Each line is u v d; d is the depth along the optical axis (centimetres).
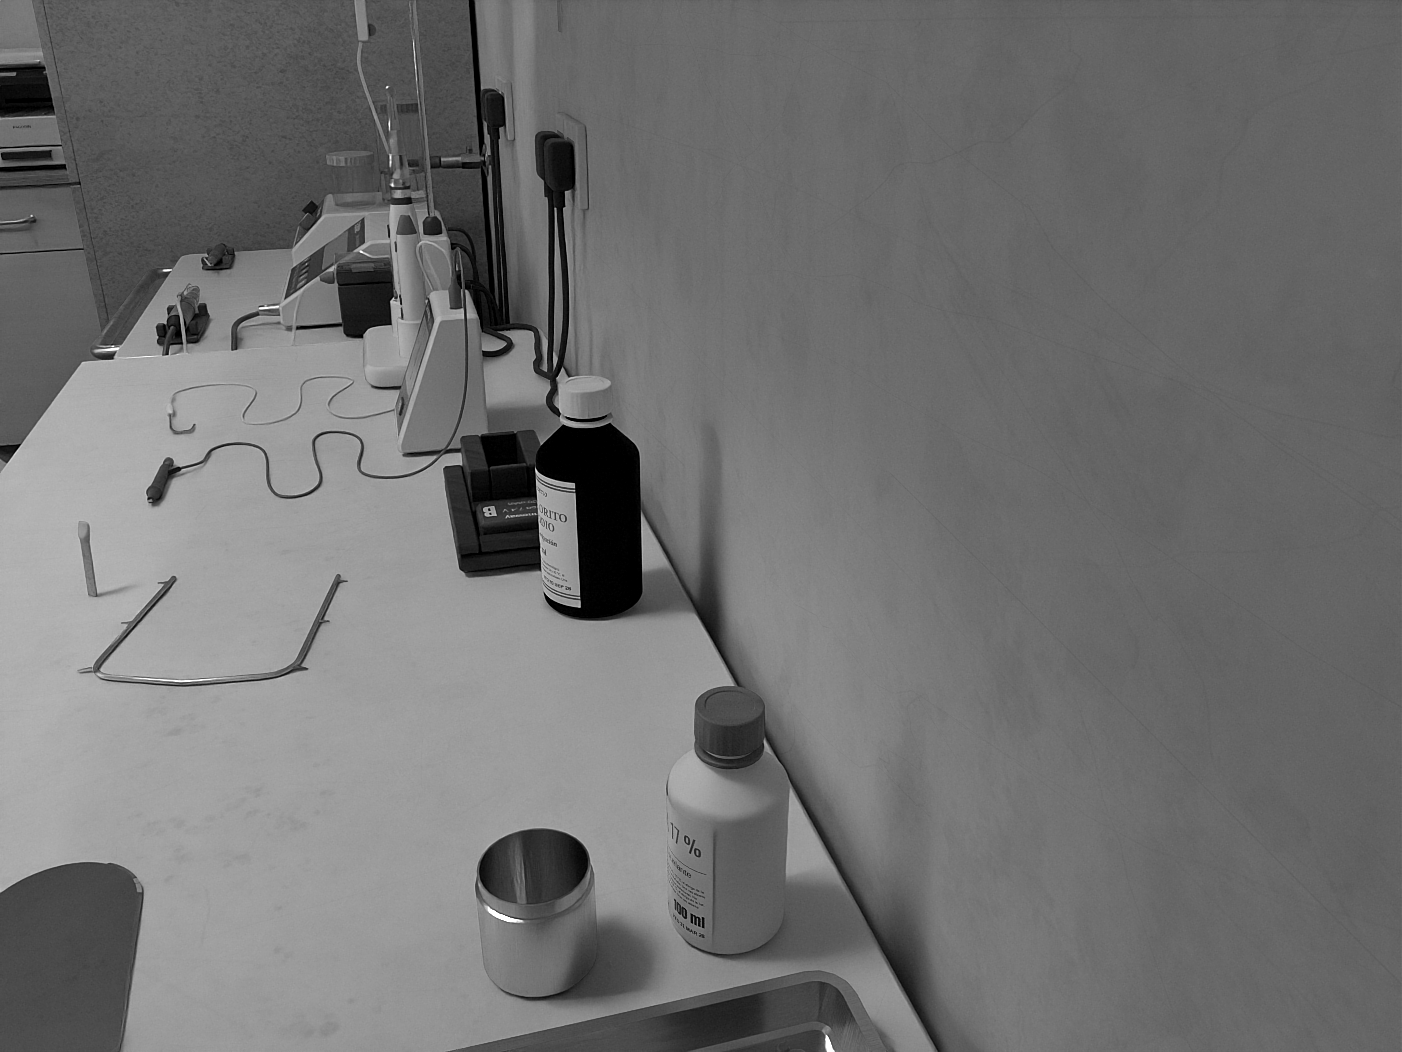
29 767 54.3
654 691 60.5
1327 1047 23.7
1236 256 23.9
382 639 65.3
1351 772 22.4
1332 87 21.0
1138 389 27.7
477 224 189.1
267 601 69.3
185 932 44.8
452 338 87.5
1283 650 23.8
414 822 50.9
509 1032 40.6
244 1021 40.9
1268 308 23.2
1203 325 25.2
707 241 63.4
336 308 132.1
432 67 177.6
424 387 88.5
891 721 45.2
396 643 64.9
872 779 47.9
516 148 144.3
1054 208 30.3
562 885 44.7
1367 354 20.9
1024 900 36.1
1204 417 25.5
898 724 44.5
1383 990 22.1
